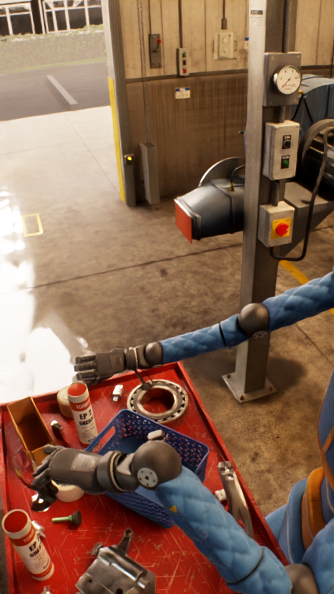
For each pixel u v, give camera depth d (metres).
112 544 1.011
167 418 1.270
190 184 4.663
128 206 4.467
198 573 0.944
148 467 0.610
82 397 1.112
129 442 1.252
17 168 5.788
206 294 3.148
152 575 0.905
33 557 0.875
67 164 5.767
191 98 4.171
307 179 1.971
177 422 1.279
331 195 1.778
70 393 1.117
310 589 0.587
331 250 3.573
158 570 0.955
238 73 4.169
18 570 0.962
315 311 1.115
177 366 1.494
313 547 0.639
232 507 0.750
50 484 0.742
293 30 1.412
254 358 2.225
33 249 3.846
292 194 1.798
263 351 2.218
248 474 1.962
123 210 4.416
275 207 1.722
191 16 3.756
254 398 2.322
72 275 3.453
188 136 4.372
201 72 4.059
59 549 1.003
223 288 3.199
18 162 6.012
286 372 2.479
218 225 1.965
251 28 1.463
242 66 4.141
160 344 1.269
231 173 2.107
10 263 3.667
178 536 1.021
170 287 3.244
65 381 2.513
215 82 4.153
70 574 0.953
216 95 4.227
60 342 2.798
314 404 2.273
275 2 1.345
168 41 3.820
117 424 1.210
